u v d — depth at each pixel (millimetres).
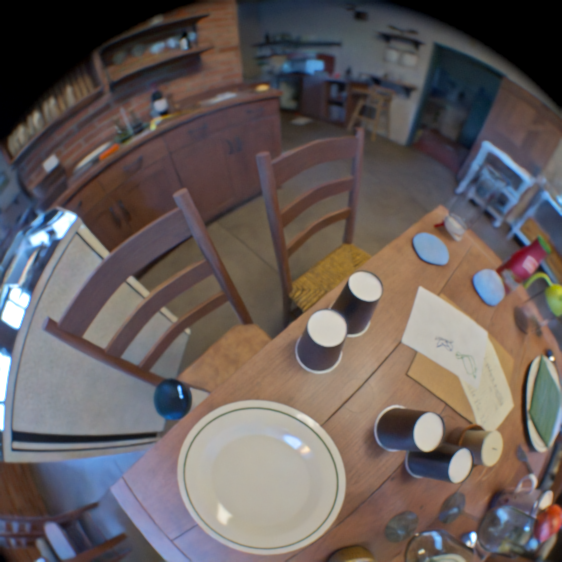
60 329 246
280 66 1674
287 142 1931
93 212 663
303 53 1053
